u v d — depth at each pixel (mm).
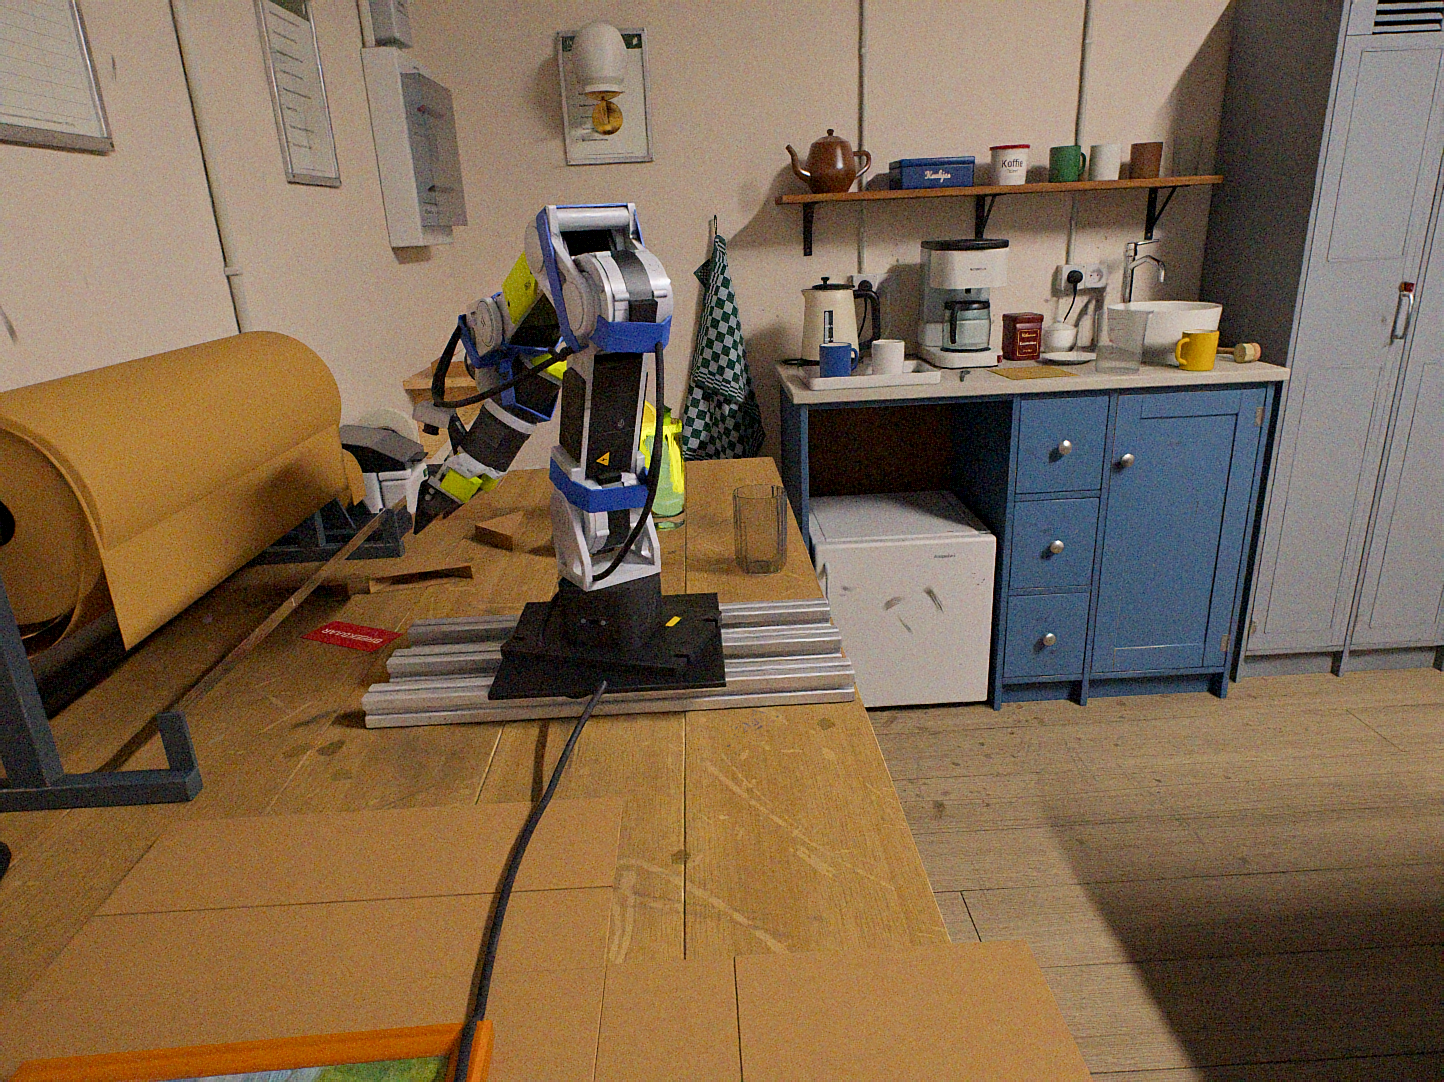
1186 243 2652
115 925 587
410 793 718
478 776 737
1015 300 2689
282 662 953
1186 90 2518
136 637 726
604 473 819
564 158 2524
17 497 676
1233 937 1705
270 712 853
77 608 705
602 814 675
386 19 1994
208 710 862
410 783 731
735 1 2412
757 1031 488
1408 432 2374
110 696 897
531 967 538
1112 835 1996
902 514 2570
